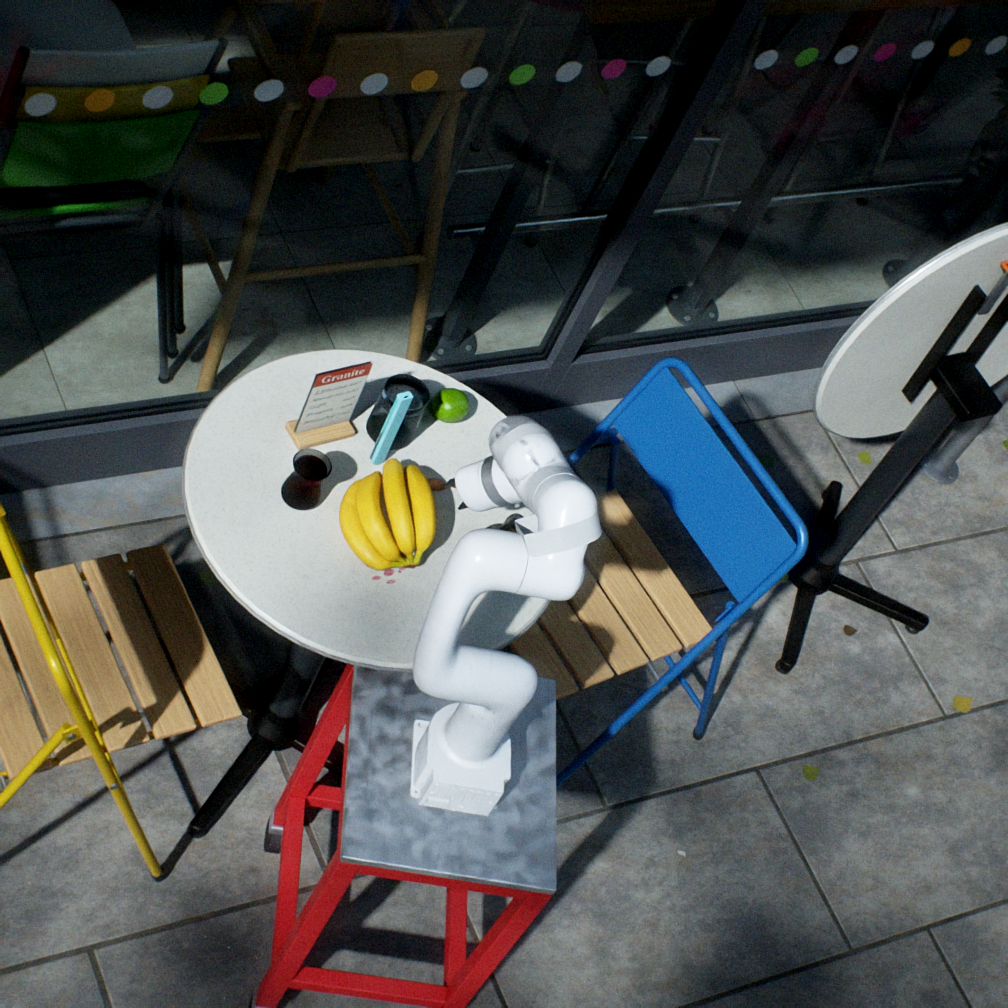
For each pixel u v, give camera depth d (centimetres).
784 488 440.4
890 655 421.4
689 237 479.7
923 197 517.7
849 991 369.5
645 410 340.0
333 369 320.5
